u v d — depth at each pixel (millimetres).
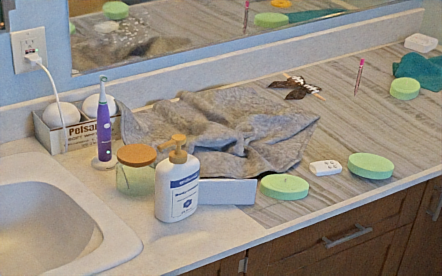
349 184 1658
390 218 1776
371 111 1922
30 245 1638
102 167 1658
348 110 1921
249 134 1731
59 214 1623
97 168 1662
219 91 1919
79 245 1584
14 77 1668
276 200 1600
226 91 1926
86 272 1382
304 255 1669
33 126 1749
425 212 1852
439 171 1724
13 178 1608
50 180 1609
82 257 1416
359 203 1621
